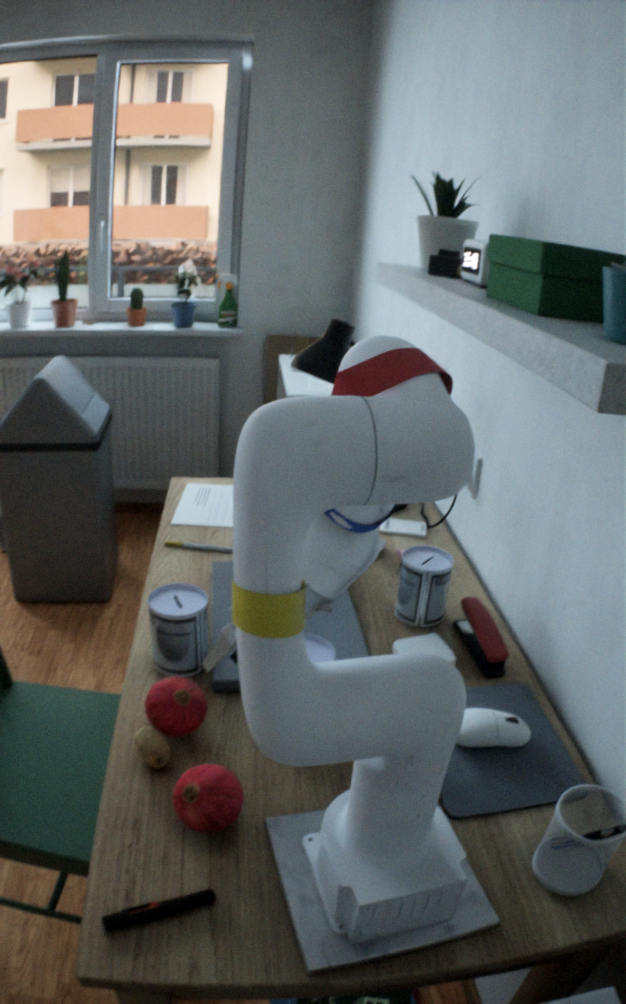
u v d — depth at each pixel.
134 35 2.238
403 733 0.471
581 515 0.864
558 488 0.934
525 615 1.033
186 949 0.516
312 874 0.604
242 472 0.445
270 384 2.805
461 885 0.529
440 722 0.481
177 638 0.868
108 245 2.662
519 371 1.074
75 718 1.183
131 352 2.769
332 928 0.539
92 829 0.947
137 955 0.502
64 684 1.911
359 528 0.628
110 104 2.411
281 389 2.620
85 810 0.981
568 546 0.899
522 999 0.693
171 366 2.712
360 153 2.535
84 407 2.142
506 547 1.123
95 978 0.471
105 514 2.283
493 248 0.759
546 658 0.949
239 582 0.455
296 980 0.496
